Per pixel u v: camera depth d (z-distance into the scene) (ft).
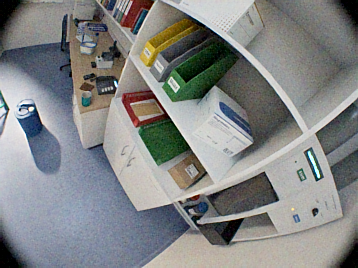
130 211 4.196
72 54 3.316
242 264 1.515
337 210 0.792
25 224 1.681
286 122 1.637
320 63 1.193
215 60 2.124
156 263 2.889
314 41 1.122
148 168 2.513
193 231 4.118
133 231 3.802
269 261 1.206
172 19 1.872
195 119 1.953
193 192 1.949
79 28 3.829
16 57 3.383
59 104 4.507
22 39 3.230
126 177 3.601
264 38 1.728
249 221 2.504
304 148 1.148
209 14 1.267
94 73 3.367
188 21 1.952
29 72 3.851
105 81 3.392
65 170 3.575
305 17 0.879
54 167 3.343
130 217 4.063
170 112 1.823
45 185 2.826
